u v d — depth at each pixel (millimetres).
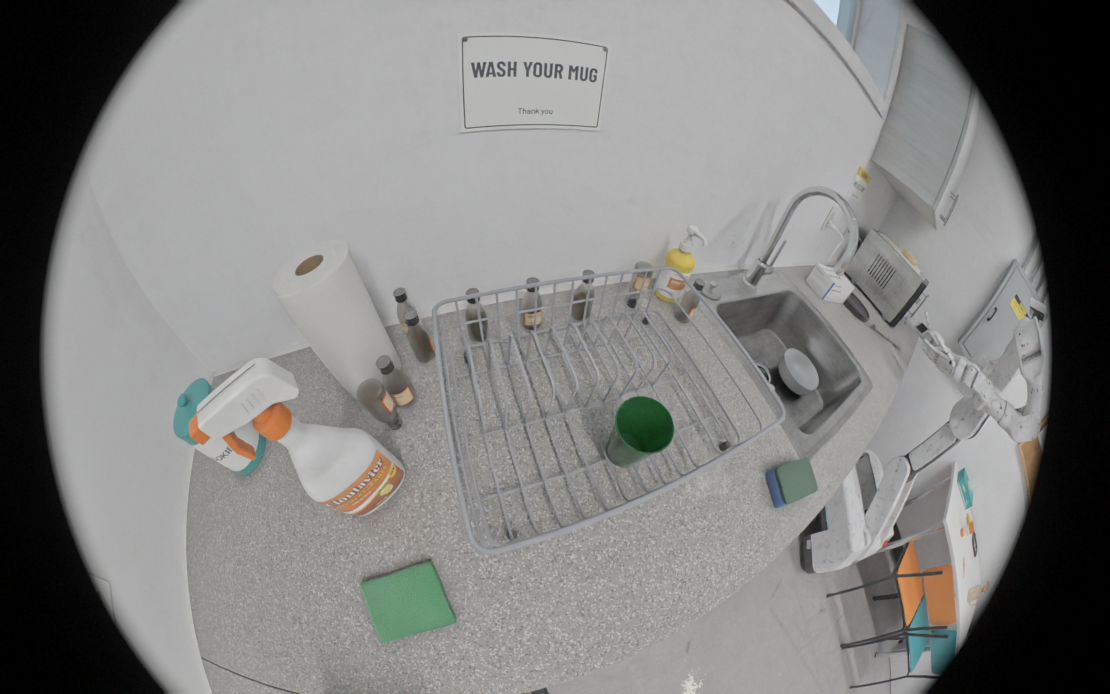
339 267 267
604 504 331
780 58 253
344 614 221
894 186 548
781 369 692
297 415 383
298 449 188
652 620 254
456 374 462
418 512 326
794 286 736
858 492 774
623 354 509
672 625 247
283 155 229
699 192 505
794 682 463
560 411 434
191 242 214
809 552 867
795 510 330
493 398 440
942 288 539
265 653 134
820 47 201
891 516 588
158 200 126
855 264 845
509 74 267
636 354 511
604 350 512
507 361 445
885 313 732
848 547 646
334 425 384
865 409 453
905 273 585
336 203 320
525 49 243
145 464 146
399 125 277
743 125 386
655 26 231
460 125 307
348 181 305
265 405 148
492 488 357
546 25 221
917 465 493
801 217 648
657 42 254
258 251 303
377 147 288
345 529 294
